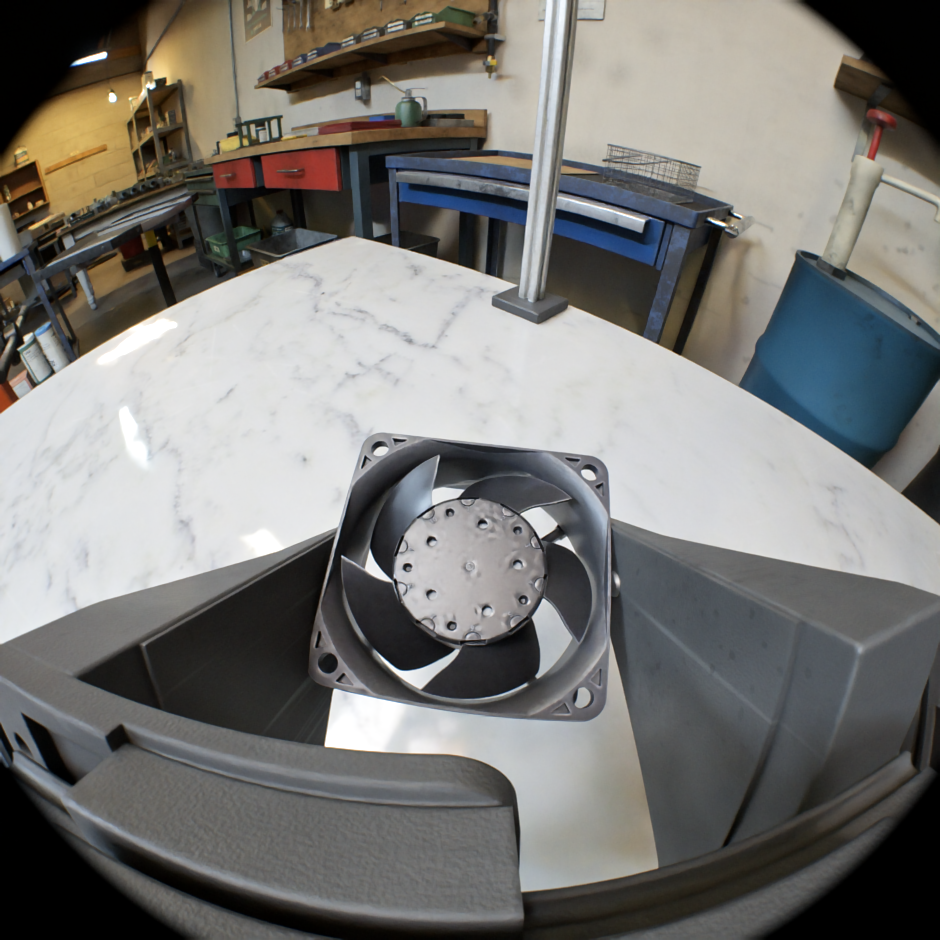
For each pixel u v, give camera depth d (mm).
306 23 1060
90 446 239
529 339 353
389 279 446
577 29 686
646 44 621
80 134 2352
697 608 50
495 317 381
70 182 2631
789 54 424
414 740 137
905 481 753
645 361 342
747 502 231
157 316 401
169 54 1902
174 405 276
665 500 231
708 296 976
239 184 1273
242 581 53
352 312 382
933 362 349
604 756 133
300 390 290
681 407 297
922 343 341
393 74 1111
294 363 316
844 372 465
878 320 382
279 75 1145
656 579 64
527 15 721
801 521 220
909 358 369
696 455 260
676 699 53
